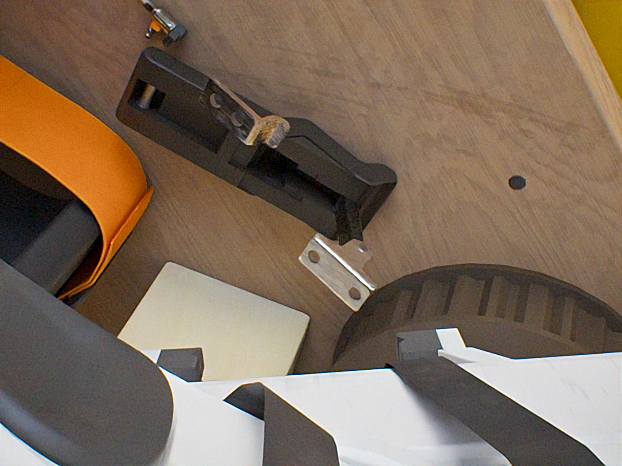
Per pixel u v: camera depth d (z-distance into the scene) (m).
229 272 0.561
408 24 0.452
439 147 0.481
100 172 0.498
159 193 0.545
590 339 0.490
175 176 0.535
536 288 0.501
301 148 0.476
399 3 0.448
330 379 0.196
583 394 0.181
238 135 0.455
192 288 0.555
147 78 0.474
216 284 0.561
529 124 0.462
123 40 0.498
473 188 0.488
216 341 0.529
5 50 0.522
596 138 0.456
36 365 0.085
